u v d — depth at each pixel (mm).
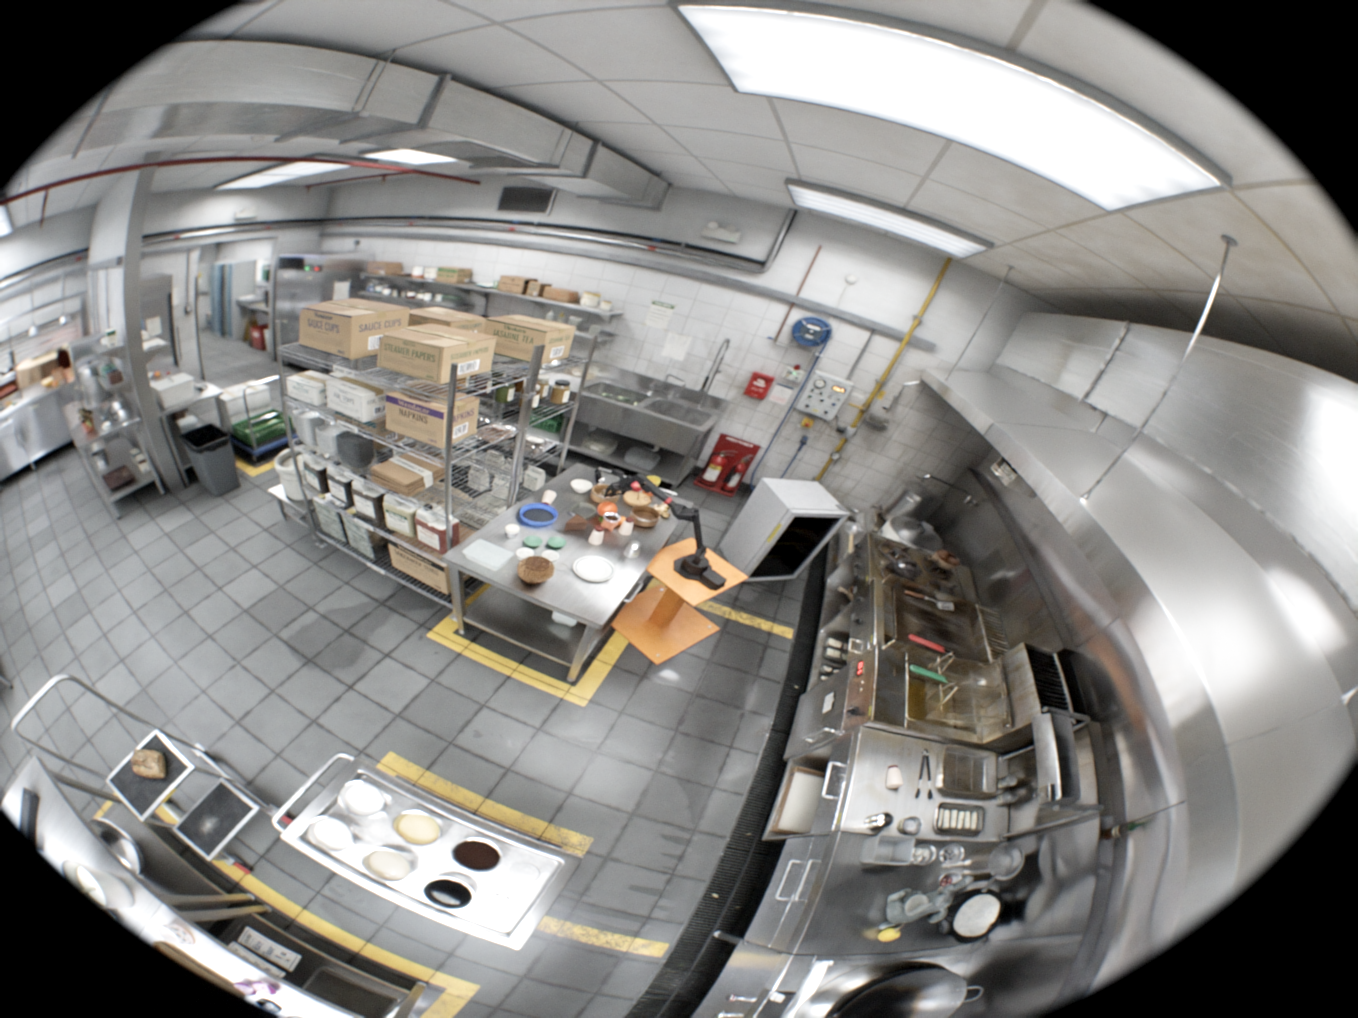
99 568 1483
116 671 1079
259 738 1272
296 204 3307
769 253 3046
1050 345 1977
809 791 1622
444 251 3847
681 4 288
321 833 646
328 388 1648
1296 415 375
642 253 3390
